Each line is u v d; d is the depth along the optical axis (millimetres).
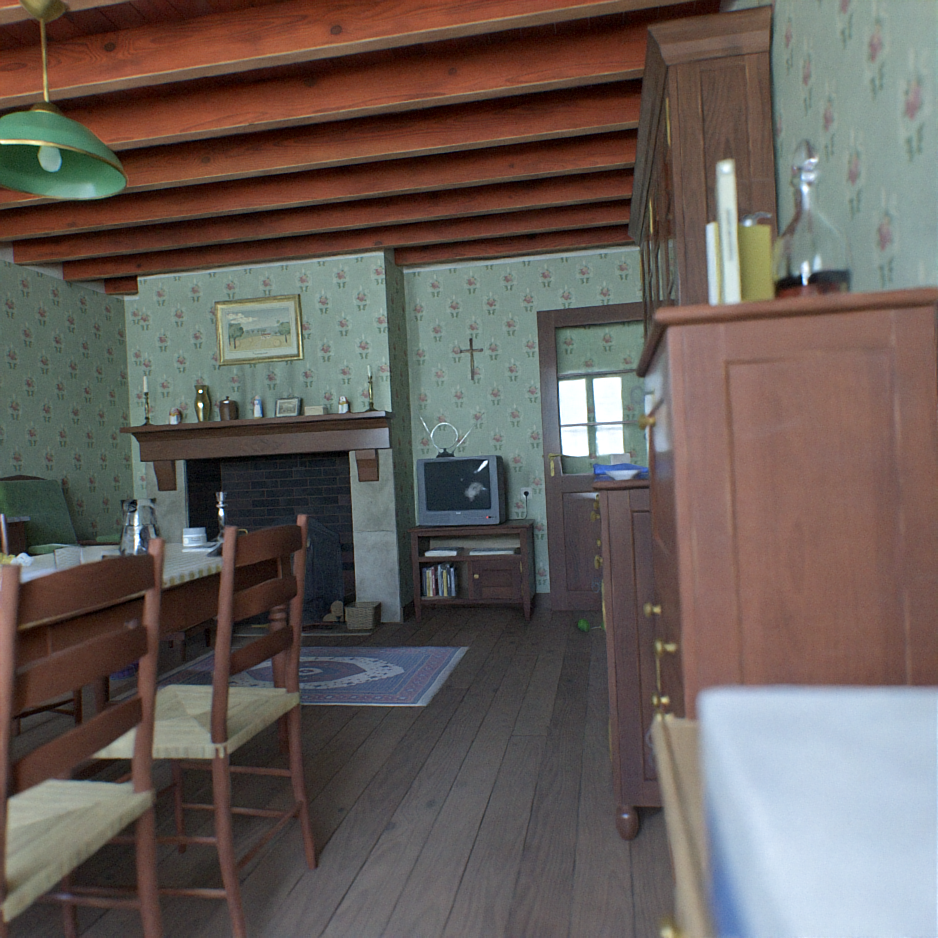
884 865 290
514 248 4891
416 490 5262
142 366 5108
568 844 1911
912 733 422
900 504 1022
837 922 256
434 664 3715
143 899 1294
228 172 3417
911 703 471
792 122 1744
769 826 325
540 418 5098
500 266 5137
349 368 4840
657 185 2389
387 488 4778
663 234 2263
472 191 4075
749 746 414
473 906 1662
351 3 2415
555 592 4920
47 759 1046
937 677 1015
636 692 1892
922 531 1017
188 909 1704
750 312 1039
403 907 1671
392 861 1870
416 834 2003
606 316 4827
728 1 2443
